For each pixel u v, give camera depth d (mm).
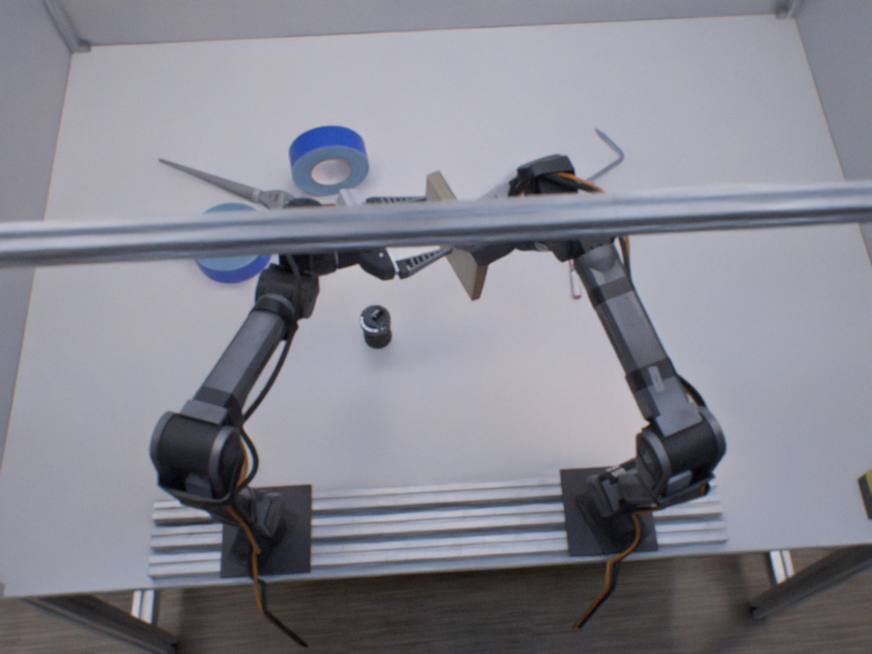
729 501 1422
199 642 2175
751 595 2221
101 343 1550
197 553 1358
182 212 1670
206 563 1356
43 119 1690
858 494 1426
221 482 991
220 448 965
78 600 1612
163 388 1511
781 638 2175
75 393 1508
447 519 1385
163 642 2091
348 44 1855
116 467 1450
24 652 2166
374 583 2237
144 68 1828
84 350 1544
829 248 1631
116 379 1519
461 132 1752
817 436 1470
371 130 1755
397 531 1372
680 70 1821
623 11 1859
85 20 1793
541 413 1489
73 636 2182
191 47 1853
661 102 1784
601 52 1843
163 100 1790
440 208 518
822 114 1769
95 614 1670
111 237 510
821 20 1761
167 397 1504
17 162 1571
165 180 1703
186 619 2199
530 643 2172
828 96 1749
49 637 2182
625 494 1184
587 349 1541
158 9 1779
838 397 1500
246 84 1808
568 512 1378
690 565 2254
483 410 1492
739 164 1715
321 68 1826
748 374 1520
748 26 1874
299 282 1124
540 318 1569
